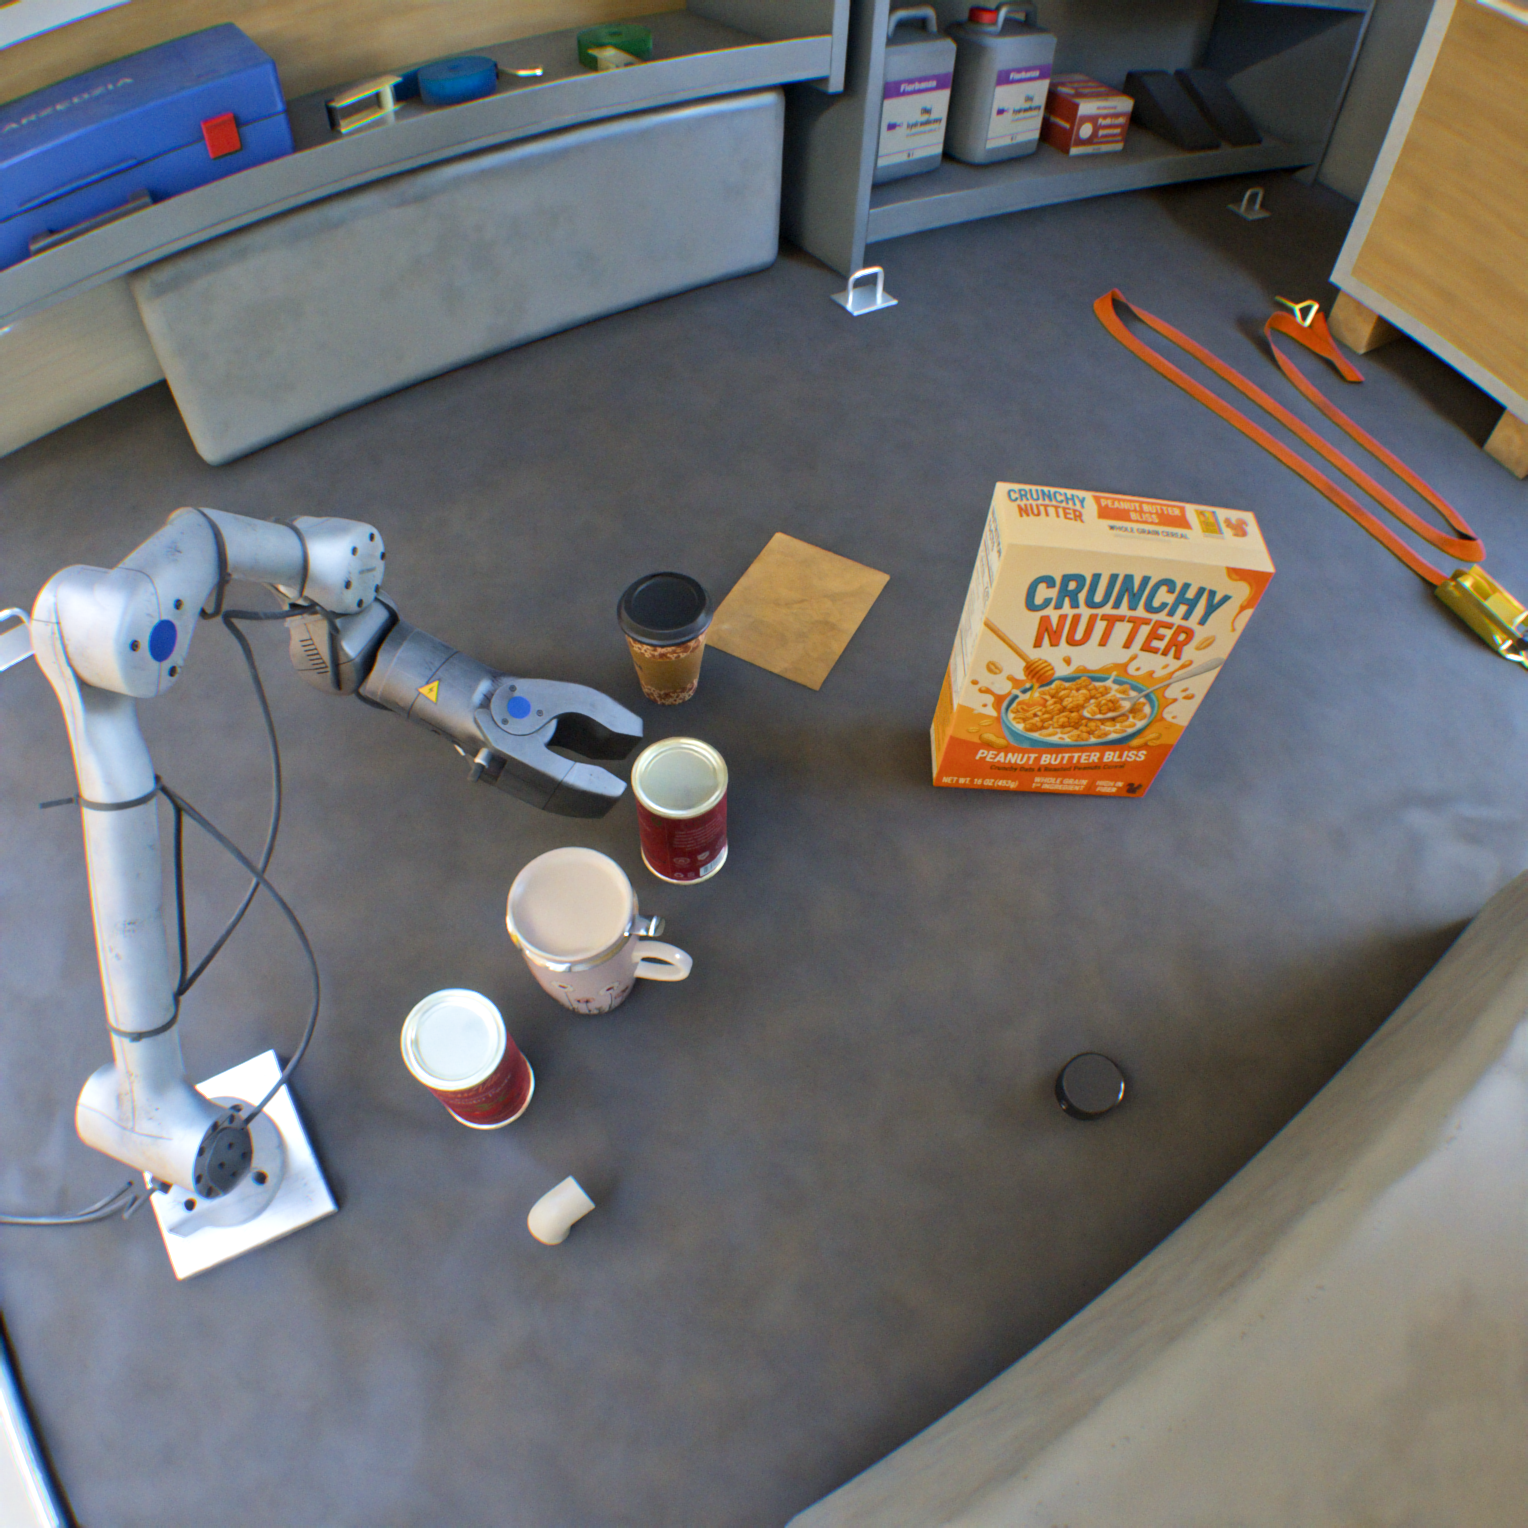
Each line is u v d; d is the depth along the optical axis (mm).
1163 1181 703
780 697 957
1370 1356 362
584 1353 628
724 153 1202
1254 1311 384
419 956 797
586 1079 745
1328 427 1272
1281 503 1161
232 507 1105
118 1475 537
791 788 900
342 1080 733
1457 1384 349
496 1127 719
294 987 775
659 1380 619
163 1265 635
